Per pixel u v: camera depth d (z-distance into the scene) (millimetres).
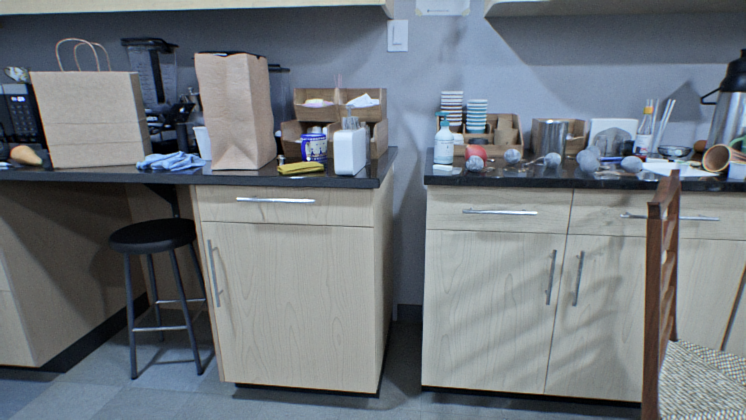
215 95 1253
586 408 1535
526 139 1758
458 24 1648
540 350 1403
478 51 1671
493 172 1269
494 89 1710
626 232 1240
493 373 1454
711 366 1047
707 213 1195
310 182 1220
